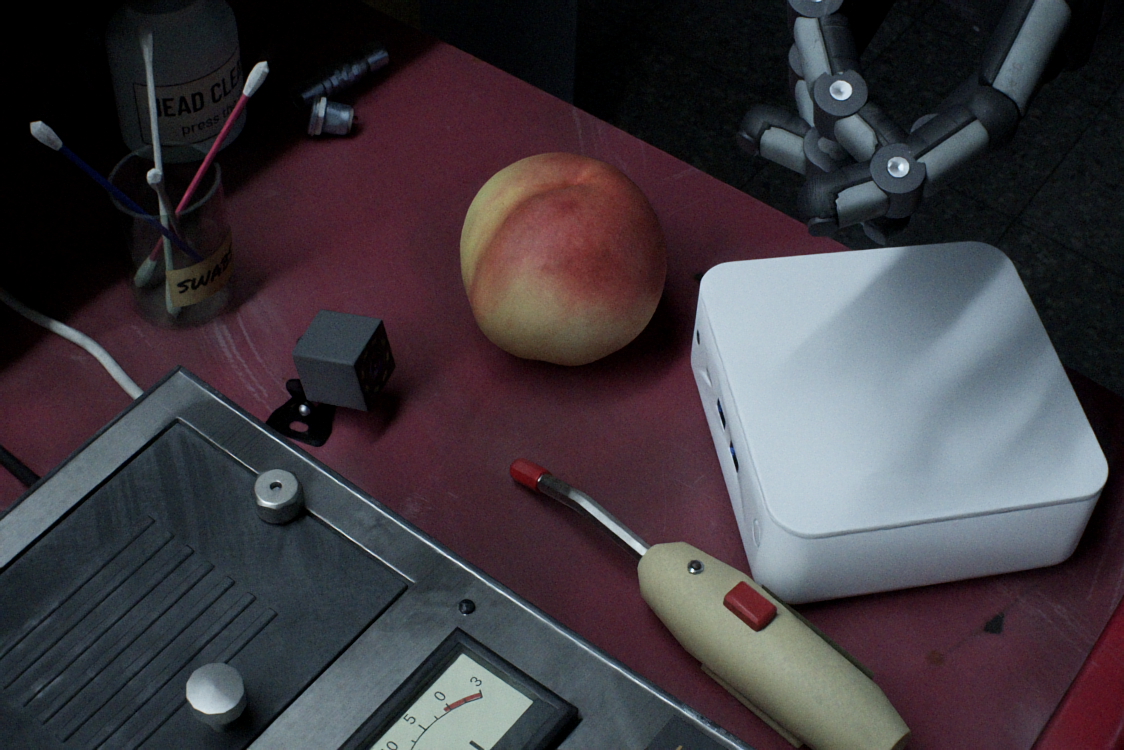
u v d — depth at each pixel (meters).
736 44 2.183
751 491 0.554
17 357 0.635
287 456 0.488
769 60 2.162
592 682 0.439
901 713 0.538
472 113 0.743
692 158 2.018
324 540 0.468
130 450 0.487
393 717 0.427
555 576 0.573
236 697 0.412
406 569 0.462
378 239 0.685
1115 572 0.579
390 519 0.473
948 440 0.555
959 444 0.554
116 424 0.494
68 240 0.681
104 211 0.694
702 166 2.009
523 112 0.745
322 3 0.800
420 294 0.664
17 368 0.631
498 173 0.622
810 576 0.545
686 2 2.246
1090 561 0.582
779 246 0.690
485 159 0.722
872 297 0.600
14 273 0.667
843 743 0.504
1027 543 0.556
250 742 0.424
